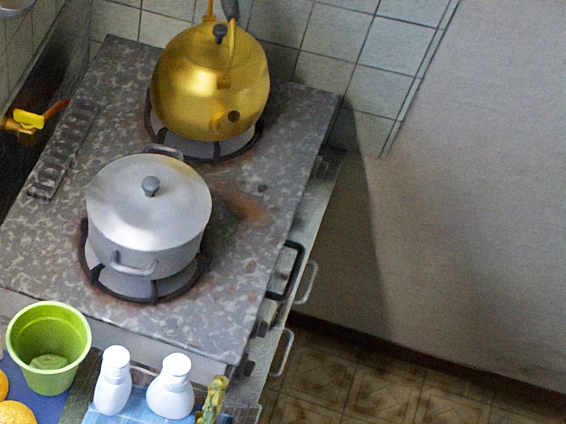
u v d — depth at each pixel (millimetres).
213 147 1612
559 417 2237
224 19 1713
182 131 1554
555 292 1957
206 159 1589
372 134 1793
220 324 1427
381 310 2200
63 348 1379
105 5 1791
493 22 1544
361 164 1869
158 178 1395
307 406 2253
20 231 1523
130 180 1394
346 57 1681
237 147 1609
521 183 1770
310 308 2293
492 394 2268
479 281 2008
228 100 1497
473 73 1626
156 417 1350
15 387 1375
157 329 1423
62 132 1621
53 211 1544
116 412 1335
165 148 1459
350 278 2150
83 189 1568
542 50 1554
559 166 1713
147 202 1370
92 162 1599
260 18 1684
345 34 1646
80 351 1325
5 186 1665
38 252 1501
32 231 1523
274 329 1636
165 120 1564
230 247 1503
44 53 1631
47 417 1348
